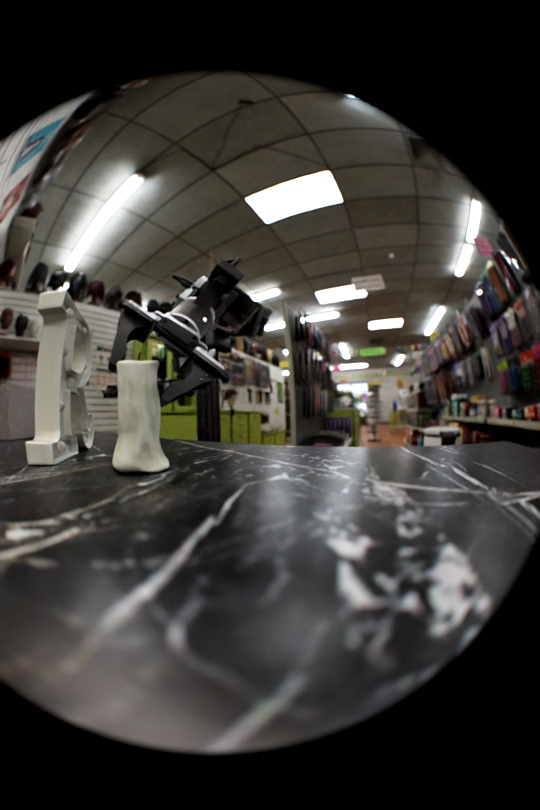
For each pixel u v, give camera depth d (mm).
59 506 103
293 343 1803
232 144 938
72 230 1926
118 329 219
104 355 2222
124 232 2318
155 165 1194
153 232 2438
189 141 883
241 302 356
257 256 3142
